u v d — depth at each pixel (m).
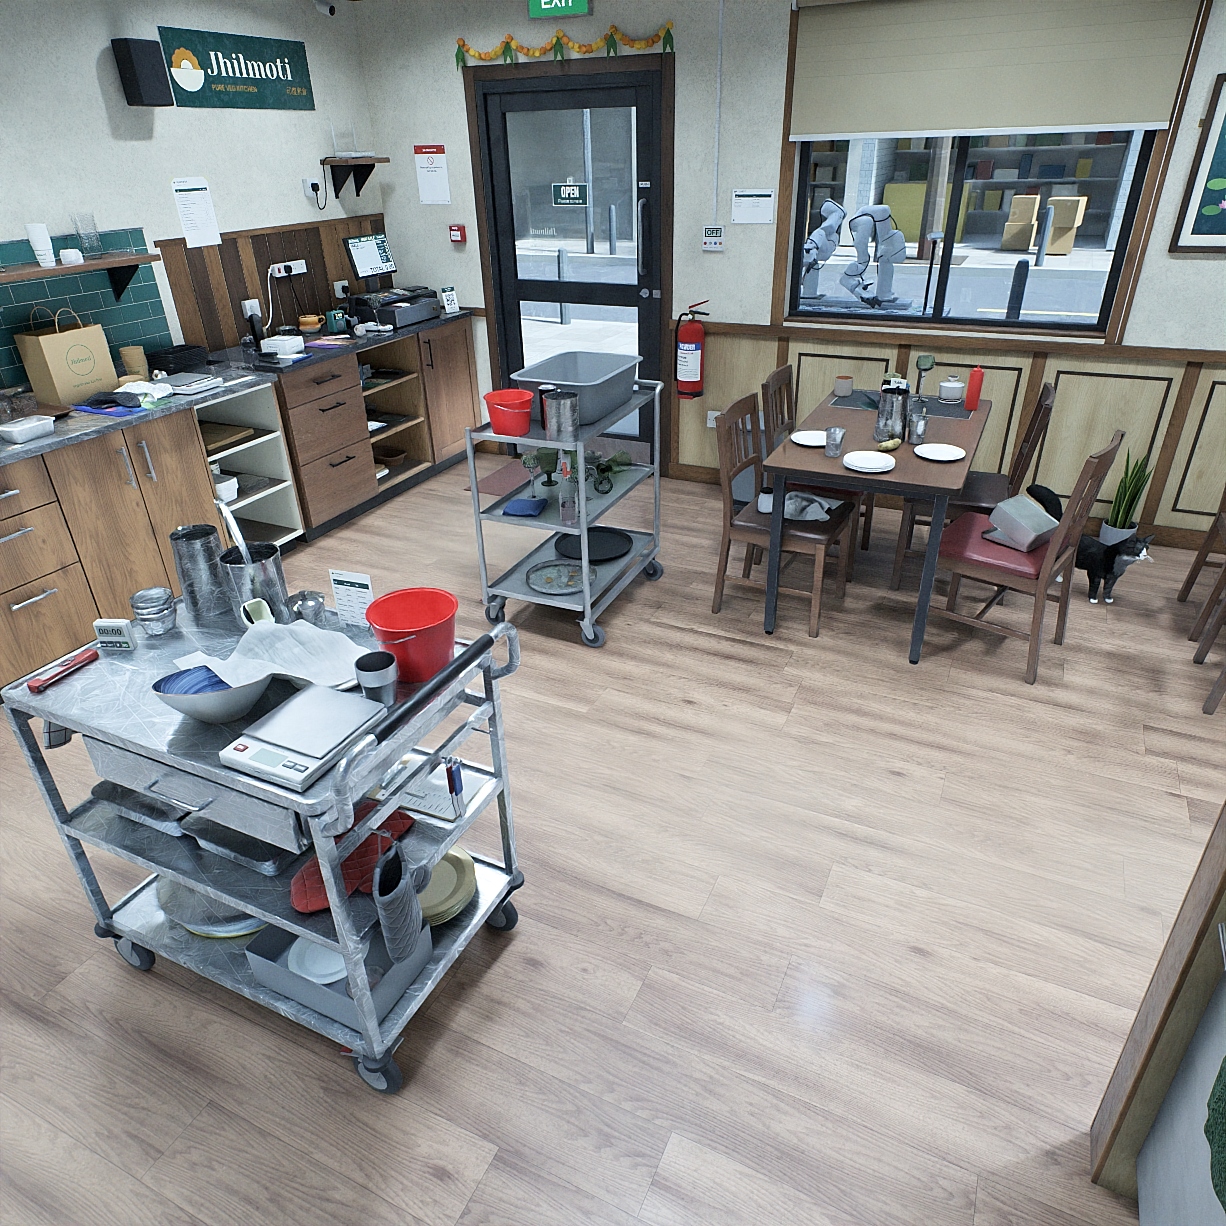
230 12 4.143
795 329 4.513
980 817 2.600
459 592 3.986
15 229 3.481
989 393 4.263
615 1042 1.985
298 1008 1.870
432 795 1.992
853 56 3.880
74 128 3.610
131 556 3.555
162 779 1.632
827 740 2.946
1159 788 2.695
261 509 4.455
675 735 2.992
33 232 3.389
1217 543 4.117
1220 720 2.992
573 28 4.353
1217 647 3.404
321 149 4.782
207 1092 1.909
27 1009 2.108
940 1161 1.743
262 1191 1.727
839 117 4.005
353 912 1.700
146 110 3.866
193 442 3.715
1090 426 4.136
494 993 2.107
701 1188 1.708
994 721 3.017
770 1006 2.056
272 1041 2.012
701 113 4.269
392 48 4.812
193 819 1.838
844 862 2.453
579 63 4.408
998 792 2.696
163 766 1.607
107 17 3.647
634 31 4.237
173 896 2.061
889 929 2.245
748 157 4.265
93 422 3.362
